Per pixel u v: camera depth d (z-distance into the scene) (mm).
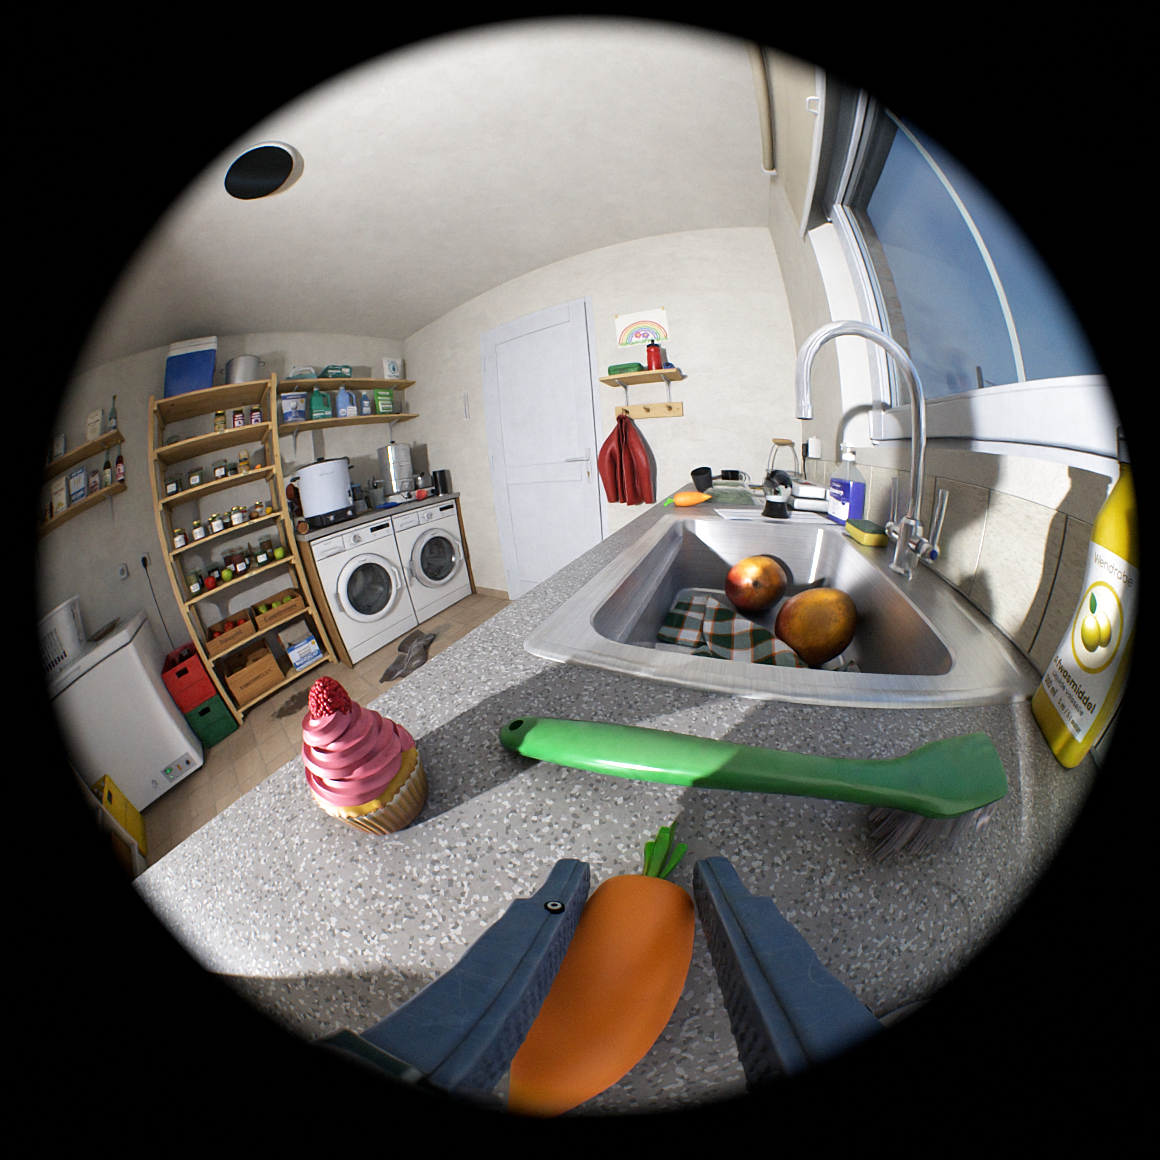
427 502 2069
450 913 65
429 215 714
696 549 709
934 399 308
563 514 2008
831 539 541
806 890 58
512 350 1739
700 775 95
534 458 1957
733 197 654
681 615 597
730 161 417
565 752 125
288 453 1466
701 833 100
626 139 389
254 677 1086
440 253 1057
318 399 1463
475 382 1942
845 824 79
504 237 1048
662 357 1407
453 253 1092
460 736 166
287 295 783
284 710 1141
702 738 111
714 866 62
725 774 92
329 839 82
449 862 89
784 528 604
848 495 550
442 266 1192
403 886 72
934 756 59
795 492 733
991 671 102
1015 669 83
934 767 55
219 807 422
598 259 1284
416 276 1212
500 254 1209
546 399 1775
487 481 2190
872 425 626
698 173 542
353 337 1652
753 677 192
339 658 1678
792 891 60
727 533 667
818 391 889
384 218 615
